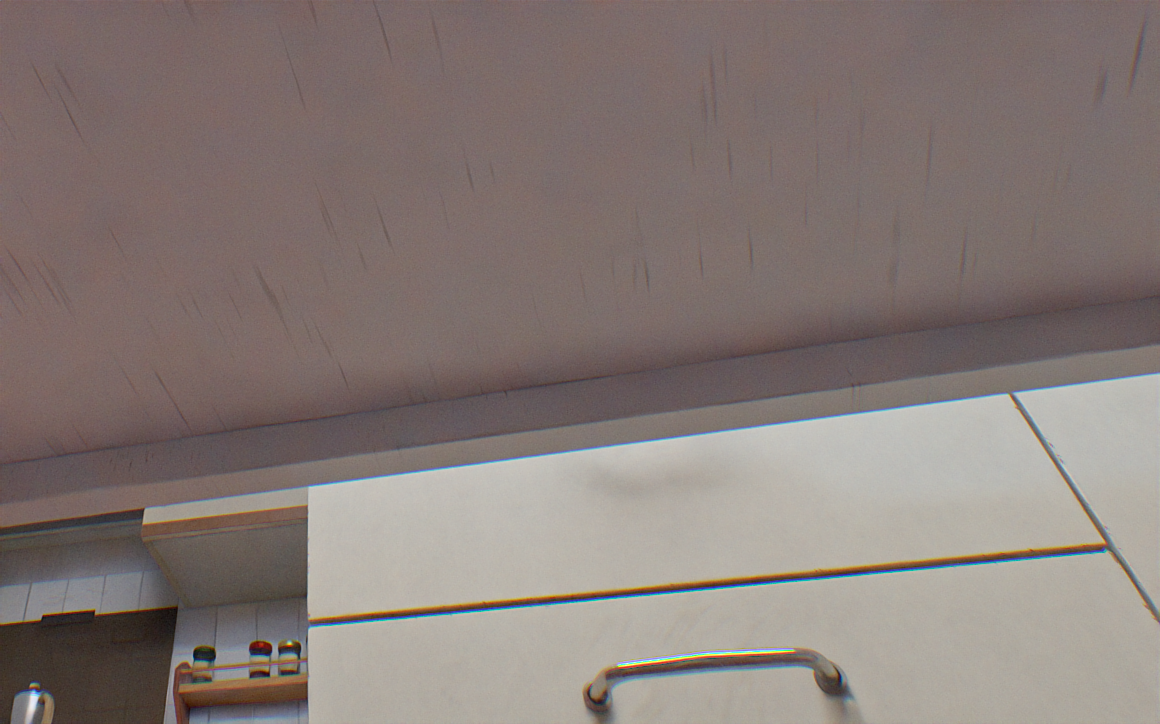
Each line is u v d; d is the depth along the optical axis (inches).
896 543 29.80
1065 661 26.54
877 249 26.05
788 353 28.27
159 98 23.92
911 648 27.65
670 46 22.60
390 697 30.02
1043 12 21.78
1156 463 29.71
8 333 29.10
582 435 28.69
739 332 28.07
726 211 25.45
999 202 24.98
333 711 30.12
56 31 22.90
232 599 92.52
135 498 31.29
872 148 24.11
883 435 32.38
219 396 30.50
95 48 23.14
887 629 28.14
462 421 29.43
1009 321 27.22
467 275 27.09
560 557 31.96
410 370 29.49
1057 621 27.28
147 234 26.58
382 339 28.73
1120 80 22.74
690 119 23.78
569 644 29.91
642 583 30.73
